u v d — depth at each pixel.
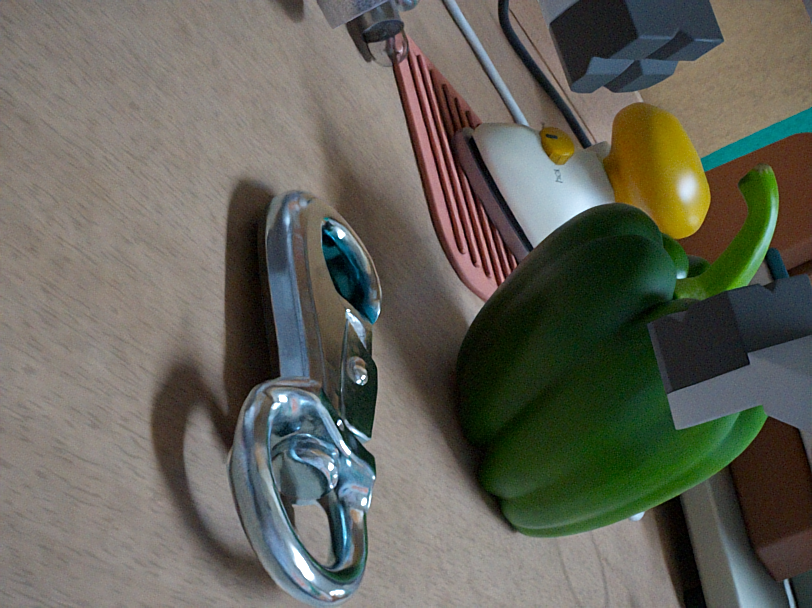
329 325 0.235
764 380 0.126
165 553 0.178
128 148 0.218
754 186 0.314
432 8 0.529
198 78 0.260
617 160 0.447
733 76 0.862
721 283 0.317
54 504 0.158
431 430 0.309
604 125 0.869
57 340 0.174
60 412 0.168
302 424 0.207
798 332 0.135
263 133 0.283
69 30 0.213
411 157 0.395
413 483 0.283
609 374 0.293
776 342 0.132
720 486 0.580
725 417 0.295
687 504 0.549
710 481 0.552
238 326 0.232
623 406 0.293
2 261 0.169
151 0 0.253
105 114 0.215
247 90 0.285
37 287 0.175
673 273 0.304
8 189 0.177
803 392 0.121
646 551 0.497
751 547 0.611
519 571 0.330
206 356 0.216
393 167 0.371
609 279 0.298
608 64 0.146
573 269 0.306
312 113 0.322
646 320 0.293
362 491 0.218
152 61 0.242
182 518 0.187
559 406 0.301
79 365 0.177
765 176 0.314
